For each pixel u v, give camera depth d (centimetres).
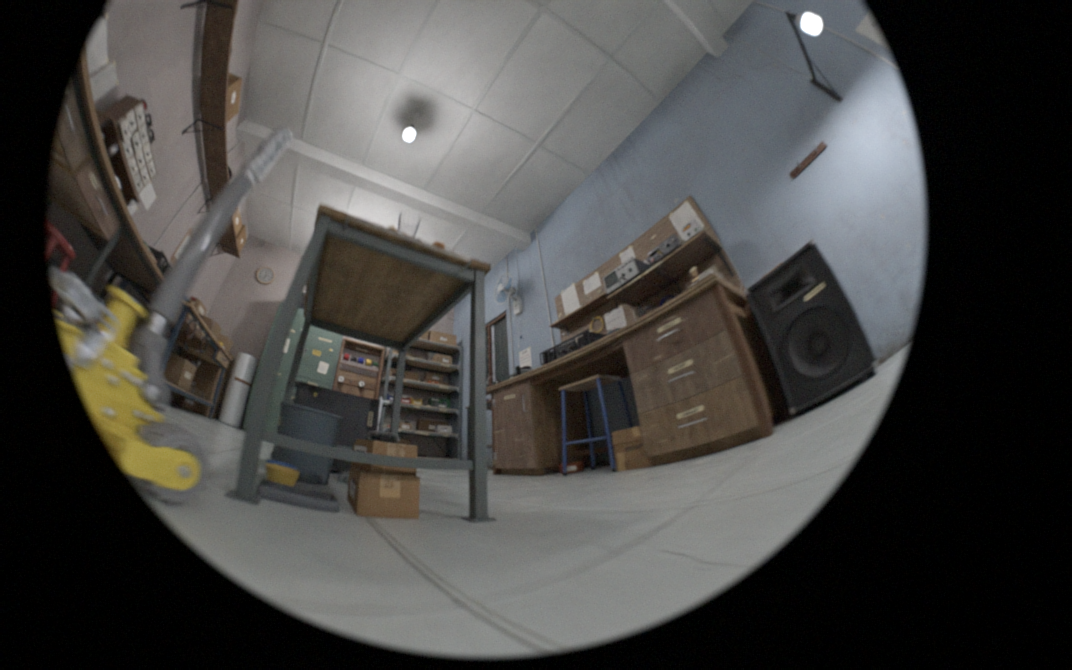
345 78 265.3
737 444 80.5
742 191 178.7
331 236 93.5
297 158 309.3
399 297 122.5
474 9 224.0
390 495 51.6
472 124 312.9
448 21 231.6
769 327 107.5
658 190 258.4
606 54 251.4
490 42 247.7
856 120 94.5
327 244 96.5
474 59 260.0
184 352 237.5
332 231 85.2
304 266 72.7
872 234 80.8
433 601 14.2
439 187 376.8
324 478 74.7
